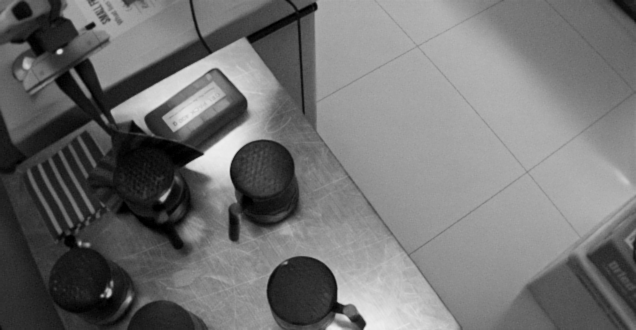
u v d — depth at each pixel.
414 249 1.659
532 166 1.771
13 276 0.687
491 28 1.998
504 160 1.779
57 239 0.774
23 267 0.744
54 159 0.830
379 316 0.743
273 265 0.771
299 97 1.329
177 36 0.942
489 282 1.617
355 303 0.750
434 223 1.692
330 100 1.866
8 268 0.685
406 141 1.805
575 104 1.869
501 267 1.636
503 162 1.776
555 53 1.957
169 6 0.971
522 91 1.887
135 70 0.914
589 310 1.342
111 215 0.799
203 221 0.797
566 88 1.896
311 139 0.850
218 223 0.796
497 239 1.671
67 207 0.793
